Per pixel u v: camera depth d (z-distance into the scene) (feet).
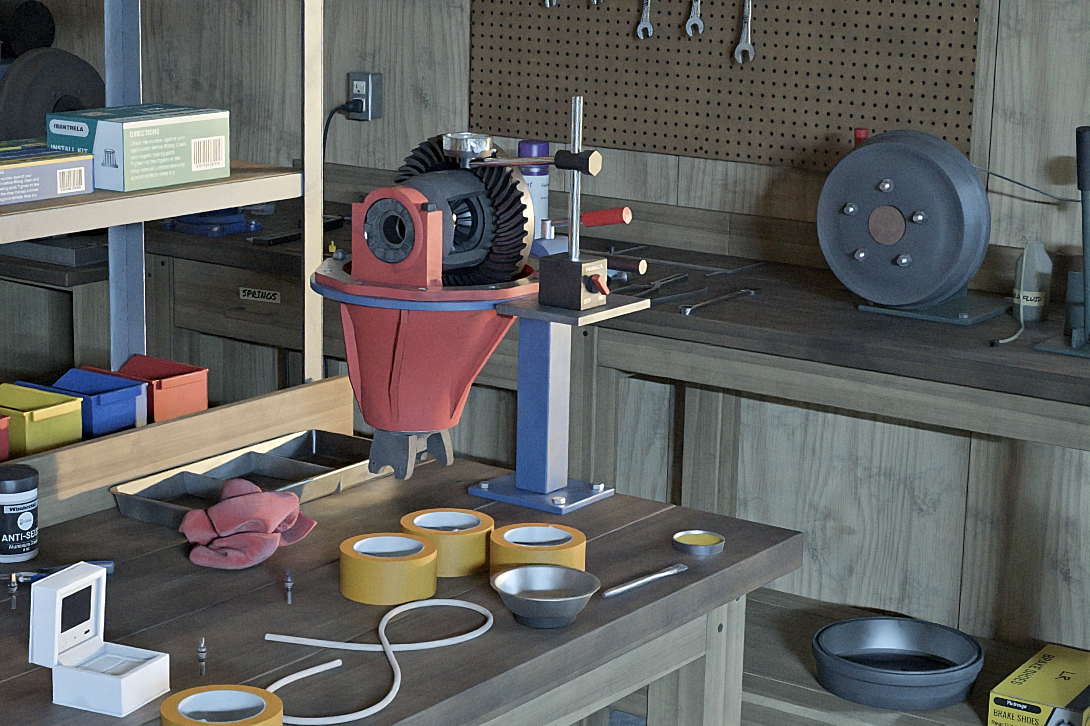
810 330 12.681
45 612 6.939
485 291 8.212
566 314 7.991
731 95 14.835
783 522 15.244
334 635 7.673
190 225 15.417
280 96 17.260
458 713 7.163
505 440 16.531
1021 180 13.830
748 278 14.262
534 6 15.639
